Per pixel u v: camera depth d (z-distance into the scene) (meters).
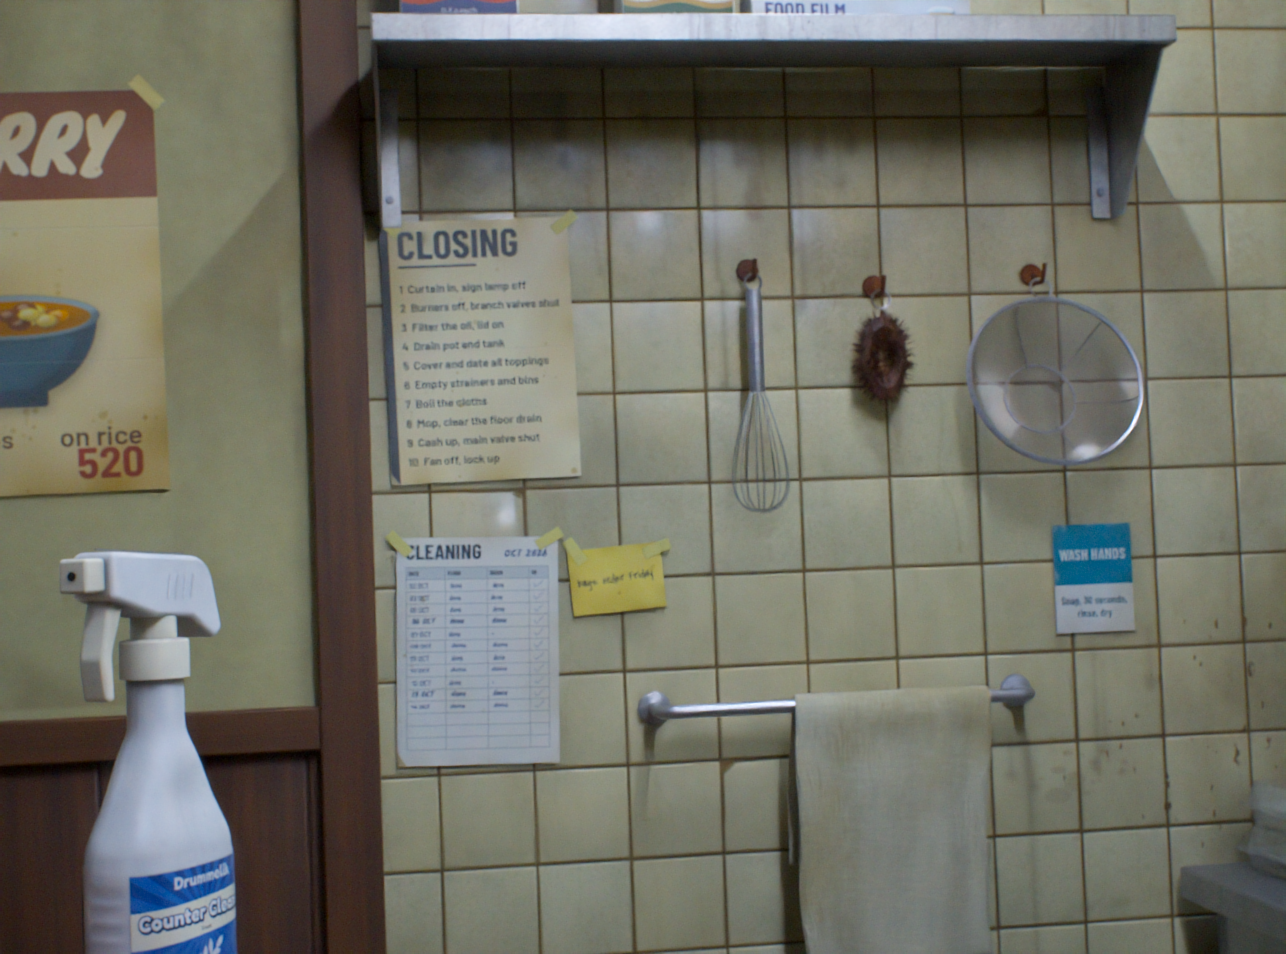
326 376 1.906
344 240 1.915
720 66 1.991
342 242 1.914
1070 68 2.056
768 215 2.001
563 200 1.971
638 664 1.958
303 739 1.889
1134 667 2.034
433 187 1.952
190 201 1.917
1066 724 2.021
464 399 1.942
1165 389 2.054
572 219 1.966
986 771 1.931
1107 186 2.049
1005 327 2.032
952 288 2.026
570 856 1.939
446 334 1.942
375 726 1.896
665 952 1.950
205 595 0.910
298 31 1.941
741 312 1.992
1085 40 1.860
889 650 1.997
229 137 1.926
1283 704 2.056
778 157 2.005
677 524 1.971
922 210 2.025
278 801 1.900
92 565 0.839
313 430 1.901
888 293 1.981
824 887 1.897
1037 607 2.022
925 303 2.021
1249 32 2.087
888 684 1.995
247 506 1.911
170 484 1.901
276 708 1.894
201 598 0.907
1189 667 2.043
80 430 1.888
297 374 1.924
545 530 1.952
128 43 1.916
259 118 1.931
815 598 1.988
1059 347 2.024
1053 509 2.030
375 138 1.947
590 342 1.967
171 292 1.910
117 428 1.893
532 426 1.950
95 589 0.840
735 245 1.994
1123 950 2.017
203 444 1.908
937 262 2.025
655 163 1.987
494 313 1.950
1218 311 2.067
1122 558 2.033
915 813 1.921
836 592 1.992
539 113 1.972
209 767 1.893
